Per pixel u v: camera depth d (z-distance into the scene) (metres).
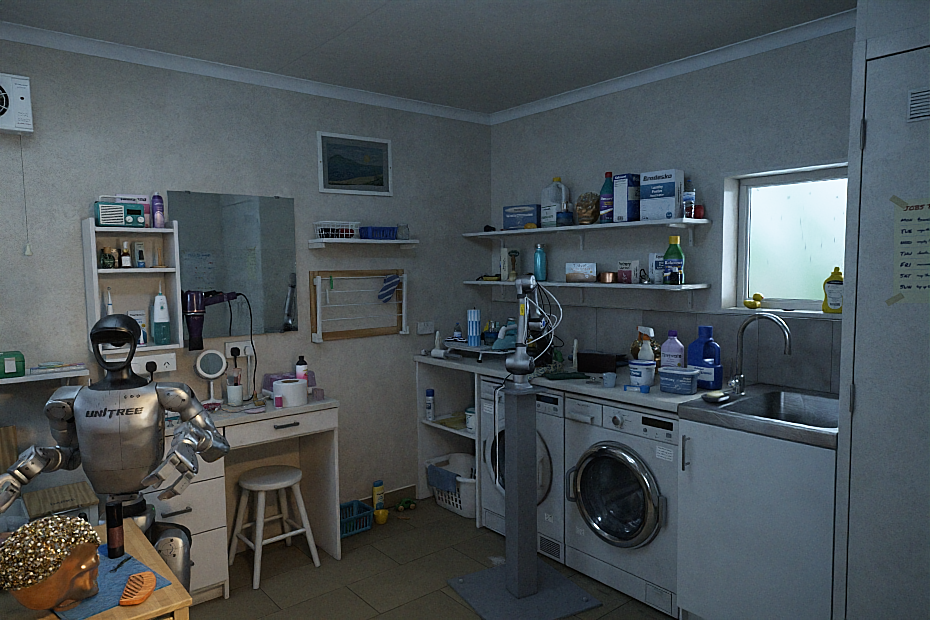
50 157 2.623
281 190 3.251
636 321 3.325
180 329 2.786
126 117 2.789
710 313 2.998
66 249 2.675
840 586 2.030
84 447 1.695
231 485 3.172
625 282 3.131
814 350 2.652
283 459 3.339
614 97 3.361
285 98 3.239
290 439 3.358
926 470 1.835
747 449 2.239
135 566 1.377
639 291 3.311
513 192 3.994
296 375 3.075
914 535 1.868
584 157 3.539
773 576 2.197
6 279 2.552
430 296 3.889
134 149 2.816
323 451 3.164
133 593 1.248
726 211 2.933
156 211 2.722
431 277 3.886
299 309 3.349
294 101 3.270
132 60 2.787
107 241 2.760
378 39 2.682
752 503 2.238
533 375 3.061
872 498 1.946
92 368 2.759
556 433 2.994
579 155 3.566
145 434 1.725
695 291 3.064
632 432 2.651
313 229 3.375
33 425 2.636
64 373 2.489
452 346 3.666
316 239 3.276
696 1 2.337
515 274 3.724
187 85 2.940
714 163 2.951
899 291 1.858
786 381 2.748
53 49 2.611
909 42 1.802
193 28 2.543
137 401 1.717
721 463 2.318
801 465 2.100
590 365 3.129
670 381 2.633
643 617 2.589
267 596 2.788
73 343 2.709
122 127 2.782
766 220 2.933
